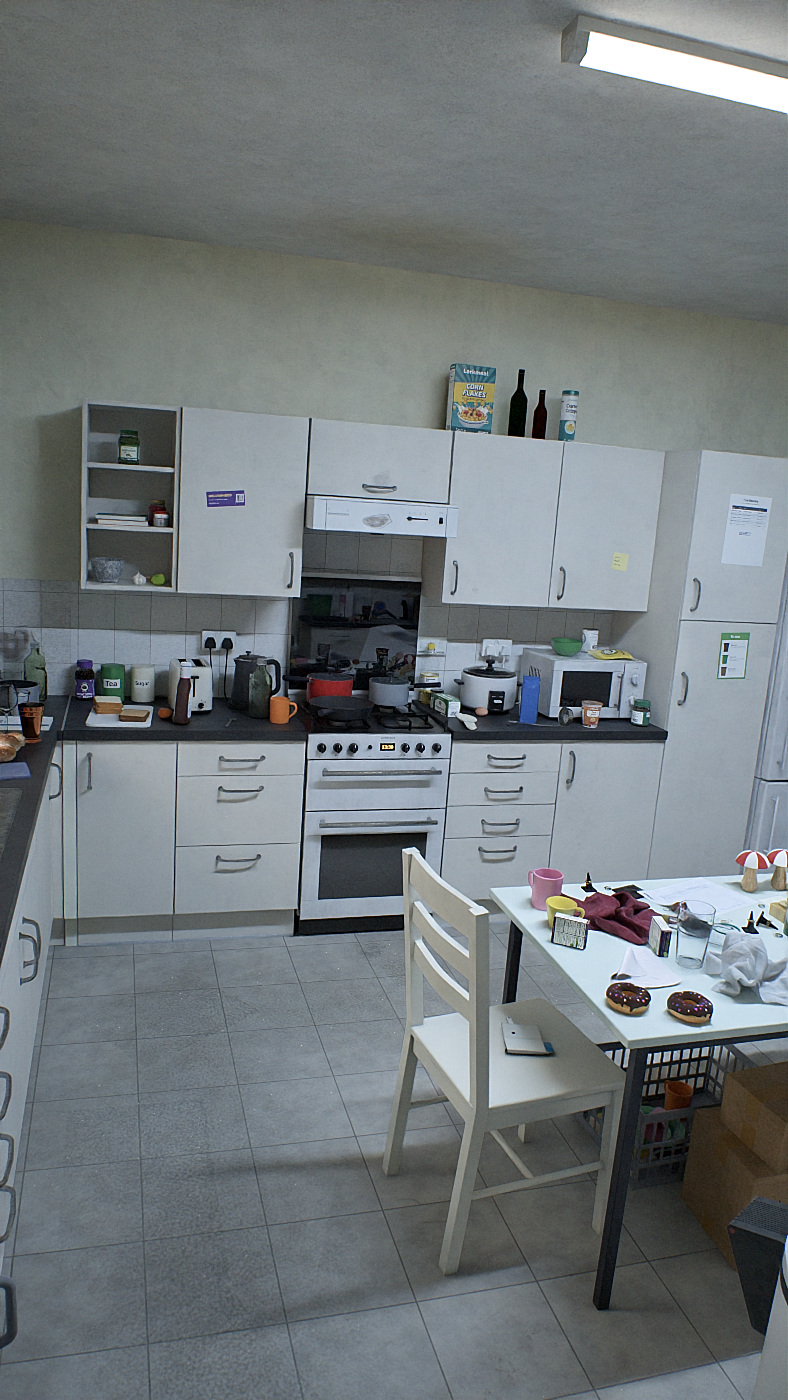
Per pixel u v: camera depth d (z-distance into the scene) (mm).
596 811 4178
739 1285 2267
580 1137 2802
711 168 2616
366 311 4047
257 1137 2707
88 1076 2929
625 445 4492
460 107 2341
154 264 3790
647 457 4186
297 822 3820
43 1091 2837
